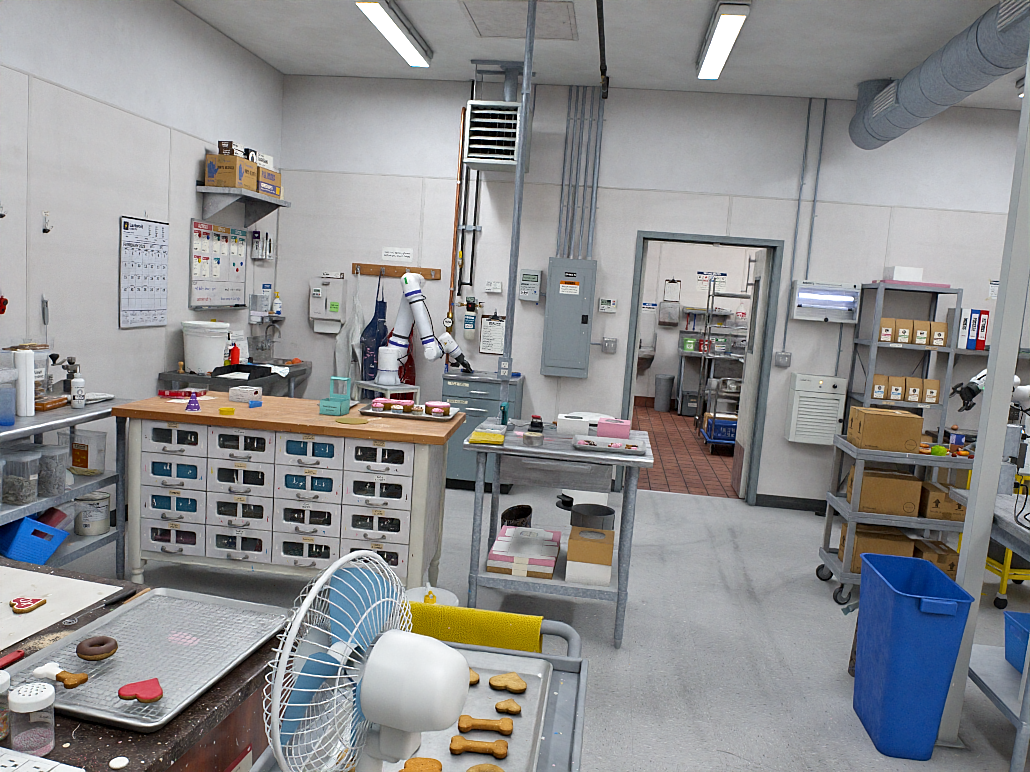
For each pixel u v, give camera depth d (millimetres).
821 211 5957
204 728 1203
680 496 6393
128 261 4521
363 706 848
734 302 11346
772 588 4416
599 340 6273
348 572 875
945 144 5794
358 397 6484
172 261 5002
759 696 3160
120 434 3728
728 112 5961
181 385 5242
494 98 6164
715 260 11313
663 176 6072
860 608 3066
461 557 4560
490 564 3594
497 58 5493
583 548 3521
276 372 5279
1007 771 2718
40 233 3815
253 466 3482
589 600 4053
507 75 5662
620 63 5393
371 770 900
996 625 4076
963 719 3070
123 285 4494
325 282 6365
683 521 5661
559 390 6354
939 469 5976
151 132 4645
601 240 6184
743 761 2691
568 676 1471
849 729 2946
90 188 4152
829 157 5907
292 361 6385
